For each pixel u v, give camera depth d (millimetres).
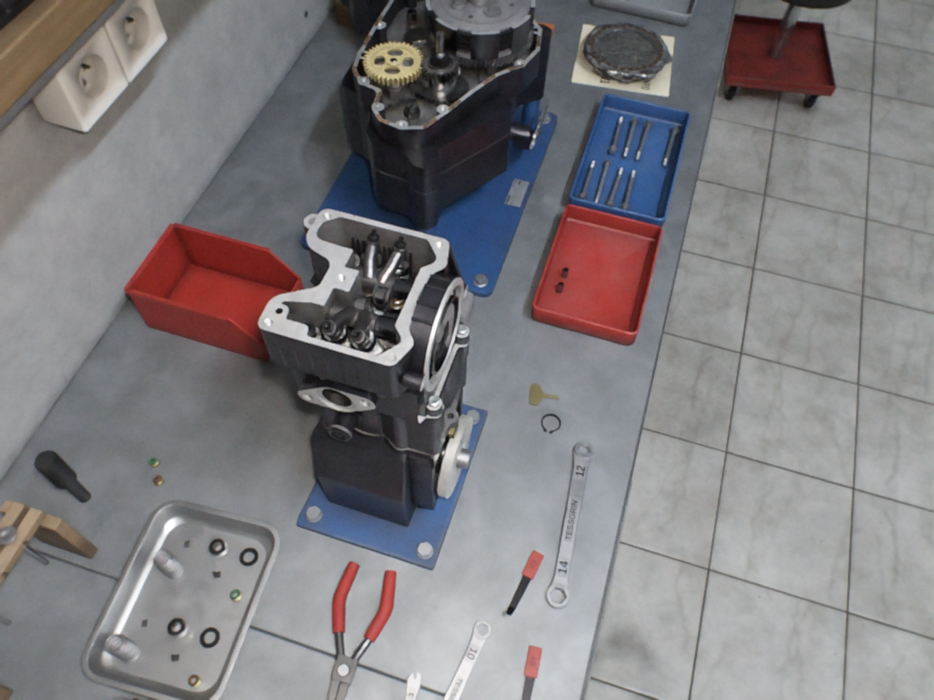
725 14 1287
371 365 525
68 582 754
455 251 984
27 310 778
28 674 708
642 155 1094
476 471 827
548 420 863
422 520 788
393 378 535
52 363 836
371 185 1044
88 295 864
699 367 1969
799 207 2283
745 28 2591
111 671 708
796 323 2051
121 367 888
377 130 856
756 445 1852
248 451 834
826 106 2534
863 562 1701
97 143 810
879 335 2036
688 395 1923
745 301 2088
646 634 1607
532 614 747
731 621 1625
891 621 1632
